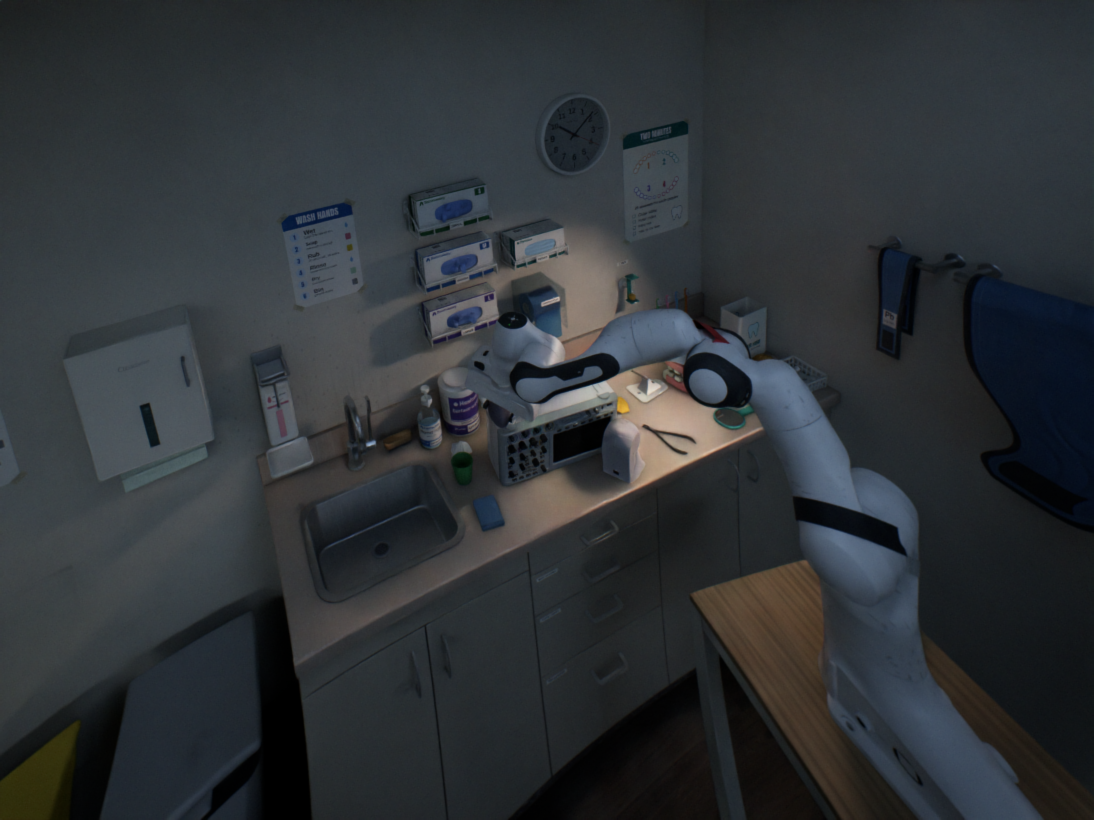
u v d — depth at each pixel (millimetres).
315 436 1941
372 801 1613
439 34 1827
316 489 1867
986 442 1727
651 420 1986
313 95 1720
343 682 1513
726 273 2364
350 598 1530
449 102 1889
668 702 2085
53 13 1446
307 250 1811
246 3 1602
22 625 1739
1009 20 1473
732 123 2190
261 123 1682
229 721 1654
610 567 1815
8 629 1729
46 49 1456
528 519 1684
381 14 1746
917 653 1173
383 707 1578
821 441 1151
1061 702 1856
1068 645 1786
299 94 1704
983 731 1280
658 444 1887
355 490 1847
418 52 1814
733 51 2124
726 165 2253
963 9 1530
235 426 1847
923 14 1595
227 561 1935
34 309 1567
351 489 1846
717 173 2300
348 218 1840
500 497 1762
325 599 1532
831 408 2075
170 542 1847
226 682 1726
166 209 1636
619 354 1323
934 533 1915
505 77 1946
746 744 2019
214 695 1707
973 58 1531
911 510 1187
